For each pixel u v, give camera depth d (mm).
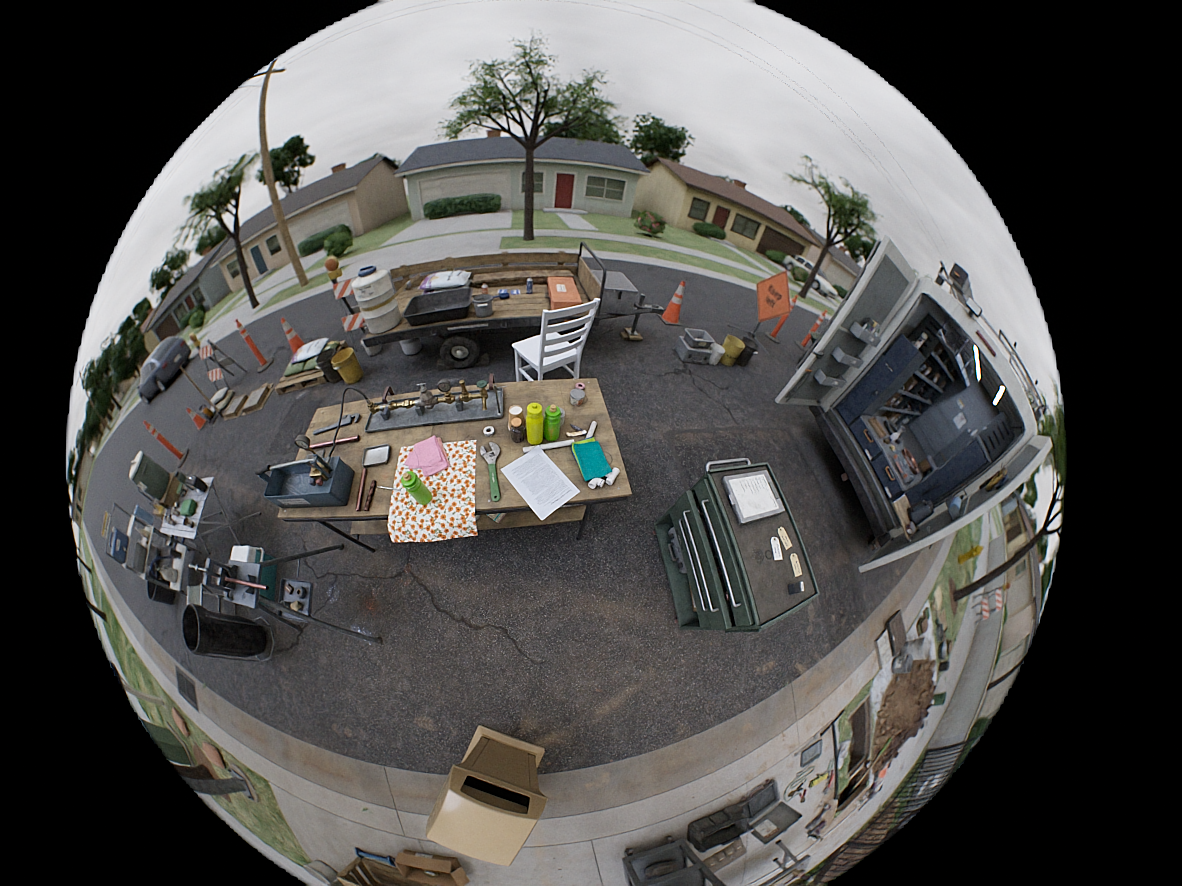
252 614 1138
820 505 2212
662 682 1378
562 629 1561
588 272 2535
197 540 1234
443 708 1179
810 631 1507
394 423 1271
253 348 2440
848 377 1968
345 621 1362
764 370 3457
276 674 953
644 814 780
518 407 1247
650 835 646
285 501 883
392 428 1240
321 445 1135
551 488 1155
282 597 1019
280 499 860
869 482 1833
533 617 1589
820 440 2775
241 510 1585
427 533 1007
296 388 2508
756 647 1482
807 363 1787
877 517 1649
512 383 1484
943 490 982
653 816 760
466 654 1406
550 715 1237
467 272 2638
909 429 2627
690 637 1550
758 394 3077
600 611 1641
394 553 1700
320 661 1147
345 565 1581
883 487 1744
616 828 713
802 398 2202
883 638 1289
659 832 656
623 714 1255
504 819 443
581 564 1810
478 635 1485
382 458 1153
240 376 2680
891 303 1066
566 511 1731
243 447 1966
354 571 1573
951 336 1046
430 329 2240
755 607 878
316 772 585
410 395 1390
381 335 2142
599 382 2815
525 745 1086
